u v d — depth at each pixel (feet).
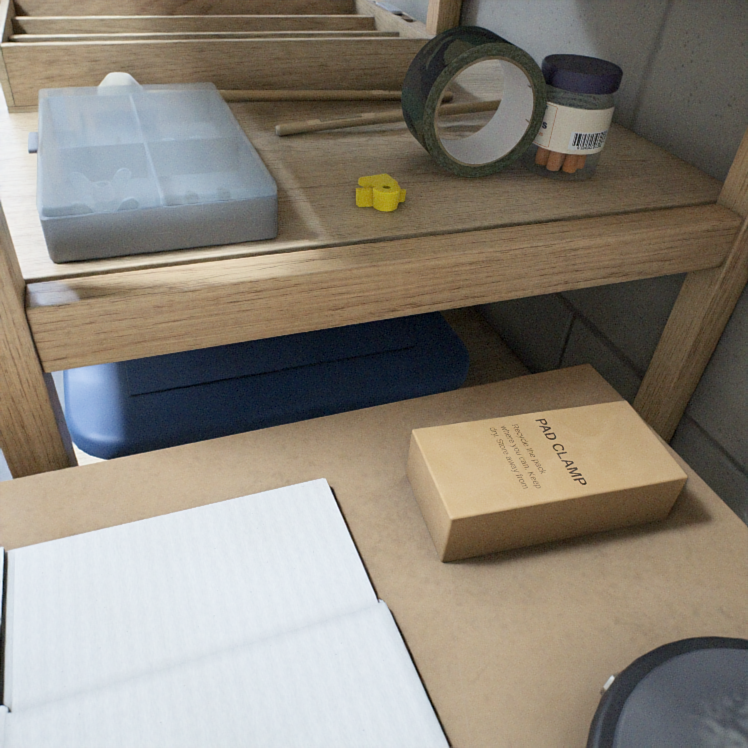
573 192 1.896
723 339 2.171
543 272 1.710
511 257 1.638
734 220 1.857
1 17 2.192
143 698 0.985
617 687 0.968
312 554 1.207
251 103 2.285
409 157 2.006
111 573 1.144
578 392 1.665
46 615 1.075
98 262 1.412
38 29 2.394
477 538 1.219
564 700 1.056
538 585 1.220
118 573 1.145
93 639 1.050
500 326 3.495
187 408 1.884
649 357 2.506
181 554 1.185
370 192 1.693
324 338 2.177
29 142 1.571
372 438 1.484
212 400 1.918
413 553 1.254
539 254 1.666
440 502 1.204
